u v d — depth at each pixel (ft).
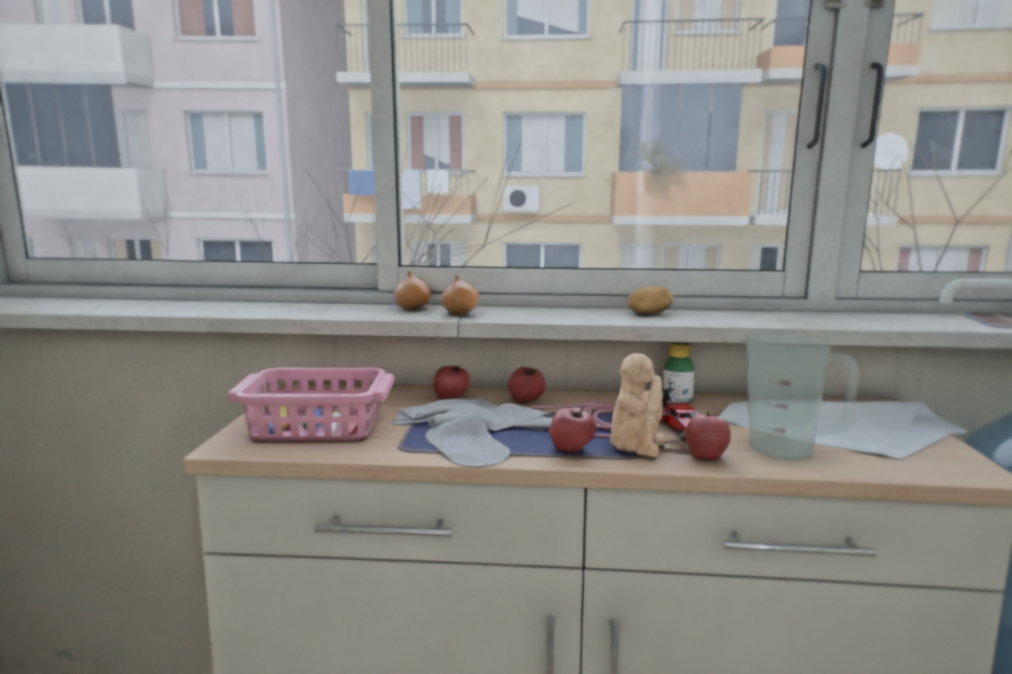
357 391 4.092
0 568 5.249
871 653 3.462
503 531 3.469
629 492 3.374
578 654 3.587
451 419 3.810
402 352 4.659
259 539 3.579
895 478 3.287
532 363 4.609
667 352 4.525
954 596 3.365
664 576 3.457
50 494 5.086
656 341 4.515
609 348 4.548
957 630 3.401
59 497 5.086
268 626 3.686
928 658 3.444
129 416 4.907
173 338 4.757
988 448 4.508
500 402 4.334
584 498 3.472
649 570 3.457
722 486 3.297
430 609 3.595
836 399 4.428
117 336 4.783
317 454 3.525
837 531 3.338
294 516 3.536
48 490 5.080
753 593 3.440
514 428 3.865
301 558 3.587
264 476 3.465
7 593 5.292
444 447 3.562
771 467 3.394
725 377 4.533
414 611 3.604
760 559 3.399
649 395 3.444
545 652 3.599
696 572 3.439
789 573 3.403
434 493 3.452
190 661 5.311
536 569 3.501
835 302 4.607
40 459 5.030
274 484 3.505
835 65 4.298
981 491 3.210
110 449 4.974
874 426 3.923
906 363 4.428
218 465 3.468
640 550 3.436
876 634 3.438
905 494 3.239
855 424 3.940
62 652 5.372
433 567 3.541
